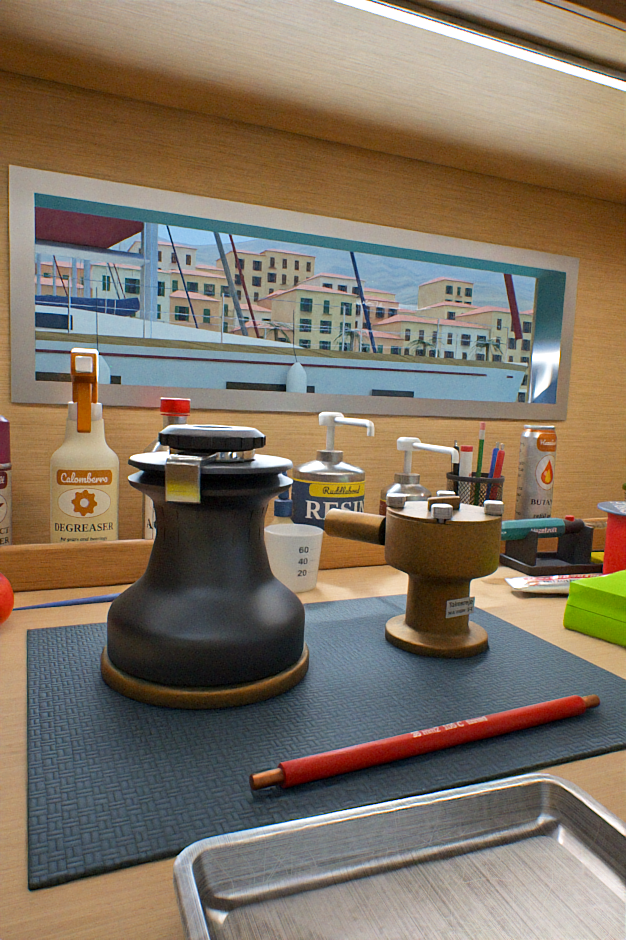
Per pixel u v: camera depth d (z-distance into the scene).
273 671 0.430
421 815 0.288
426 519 0.493
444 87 0.720
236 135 0.836
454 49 0.642
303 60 0.675
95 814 0.302
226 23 0.613
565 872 0.277
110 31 0.635
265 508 0.460
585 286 1.092
